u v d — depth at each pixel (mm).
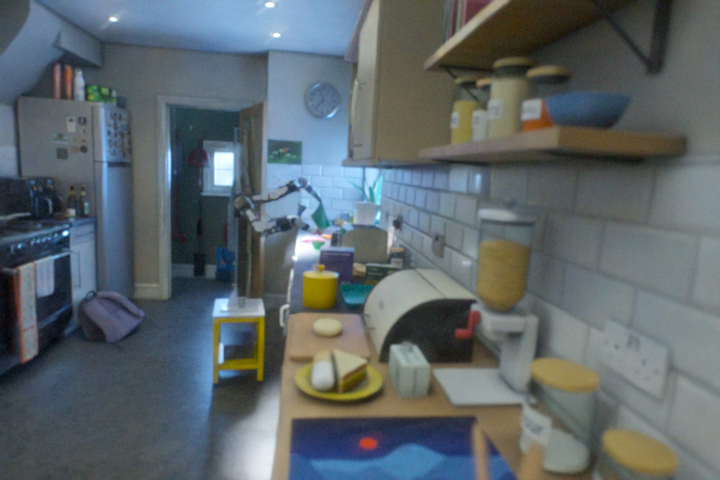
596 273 881
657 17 742
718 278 618
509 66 1000
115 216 3982
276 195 3045
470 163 1411
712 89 647
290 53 4112
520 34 1023
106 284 3896
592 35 927
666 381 698
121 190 4091
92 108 3661
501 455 828
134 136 4317
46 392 2675
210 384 2888
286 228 2658
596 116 715
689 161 677
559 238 1005
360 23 2113
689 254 668
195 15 3260
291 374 1106
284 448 813
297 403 971
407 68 1674
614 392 813
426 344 1209
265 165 3842
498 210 1007
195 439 2305
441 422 927
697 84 672
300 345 1245
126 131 4154
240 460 2162
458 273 1642
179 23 3470
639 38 794
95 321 3425
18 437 2238
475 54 1209
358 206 3274
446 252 1788
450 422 929
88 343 3410
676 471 674
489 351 1329
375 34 1679
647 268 746
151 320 3977
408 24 1649
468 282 1543
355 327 1415
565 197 988
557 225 1015
